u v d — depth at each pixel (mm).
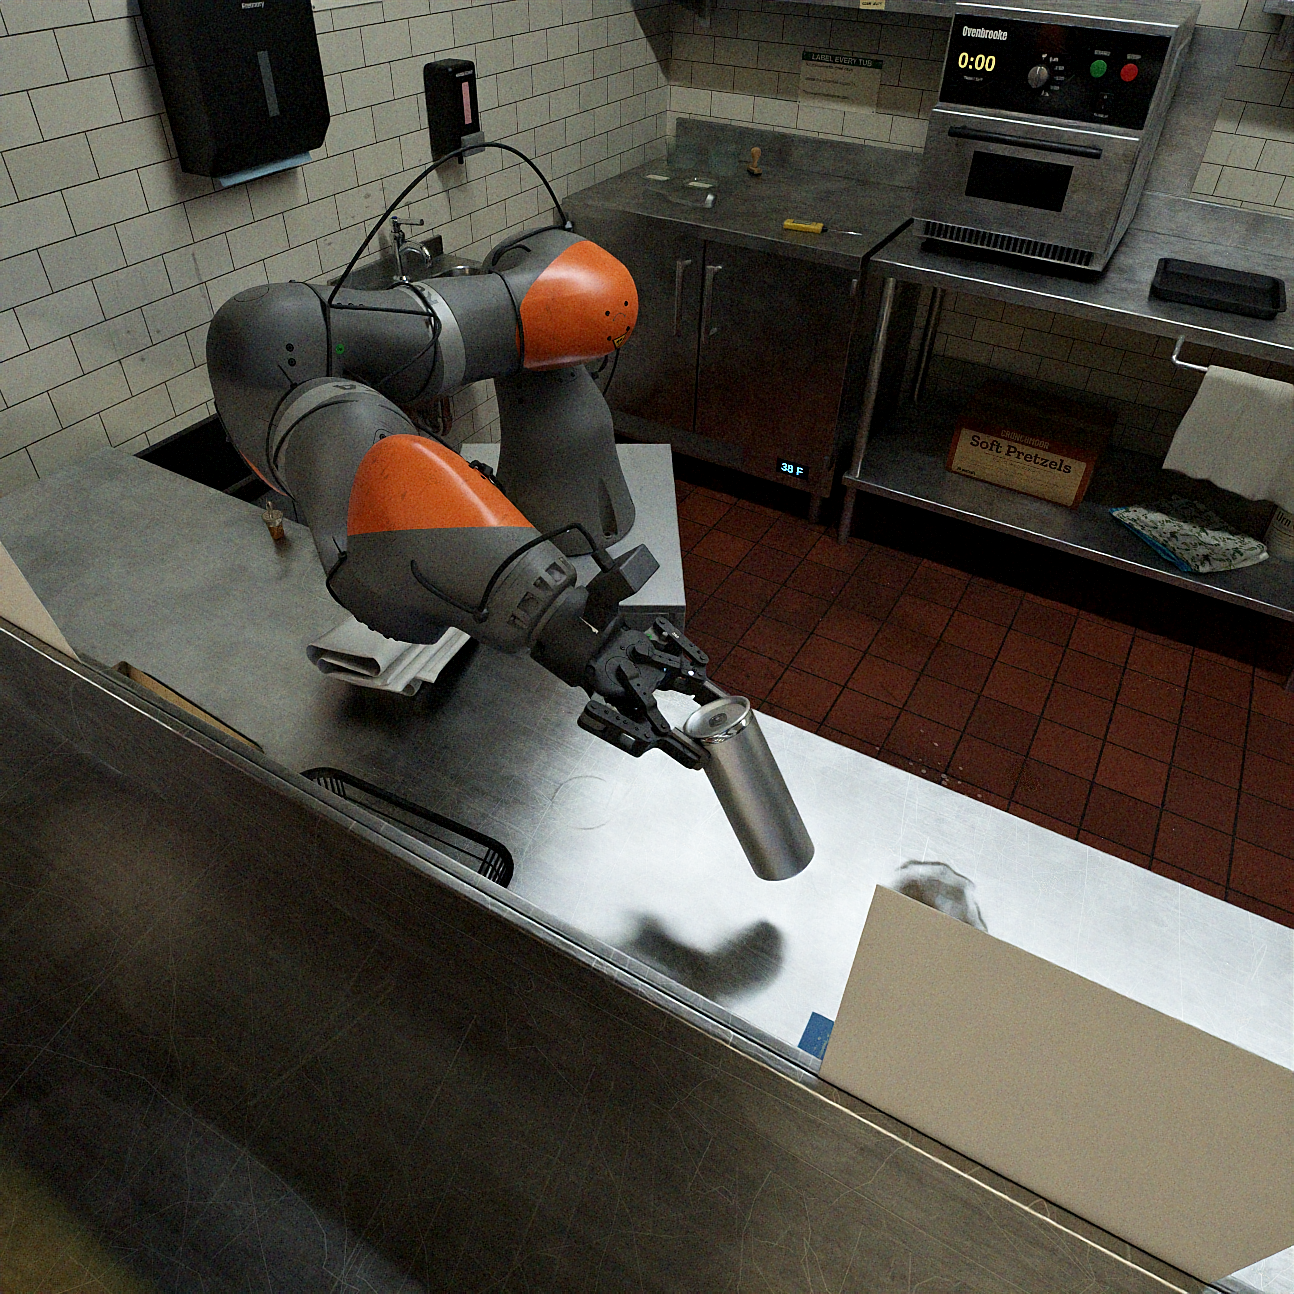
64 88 1507
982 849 908
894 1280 207
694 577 2814
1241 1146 130
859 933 837
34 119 1485
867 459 2867
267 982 260
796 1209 218
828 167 2935
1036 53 2017
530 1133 231
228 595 1196
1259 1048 755
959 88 2134
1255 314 2100
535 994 236
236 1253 209
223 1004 255
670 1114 235
